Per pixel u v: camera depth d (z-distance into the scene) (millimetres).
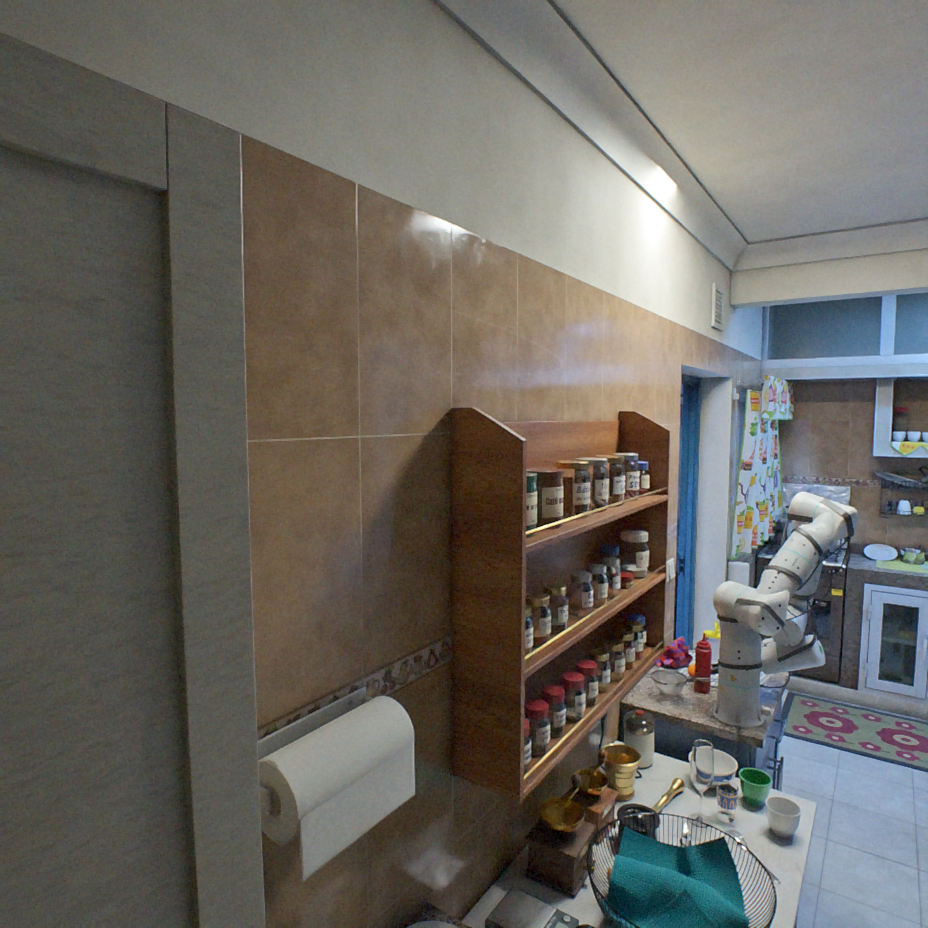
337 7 893
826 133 1803
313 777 767
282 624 864
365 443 986
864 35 1325
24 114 312
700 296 2646
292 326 855
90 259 350
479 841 1332
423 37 1056
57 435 340
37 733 337
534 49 1303
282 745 862
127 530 375
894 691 3665
